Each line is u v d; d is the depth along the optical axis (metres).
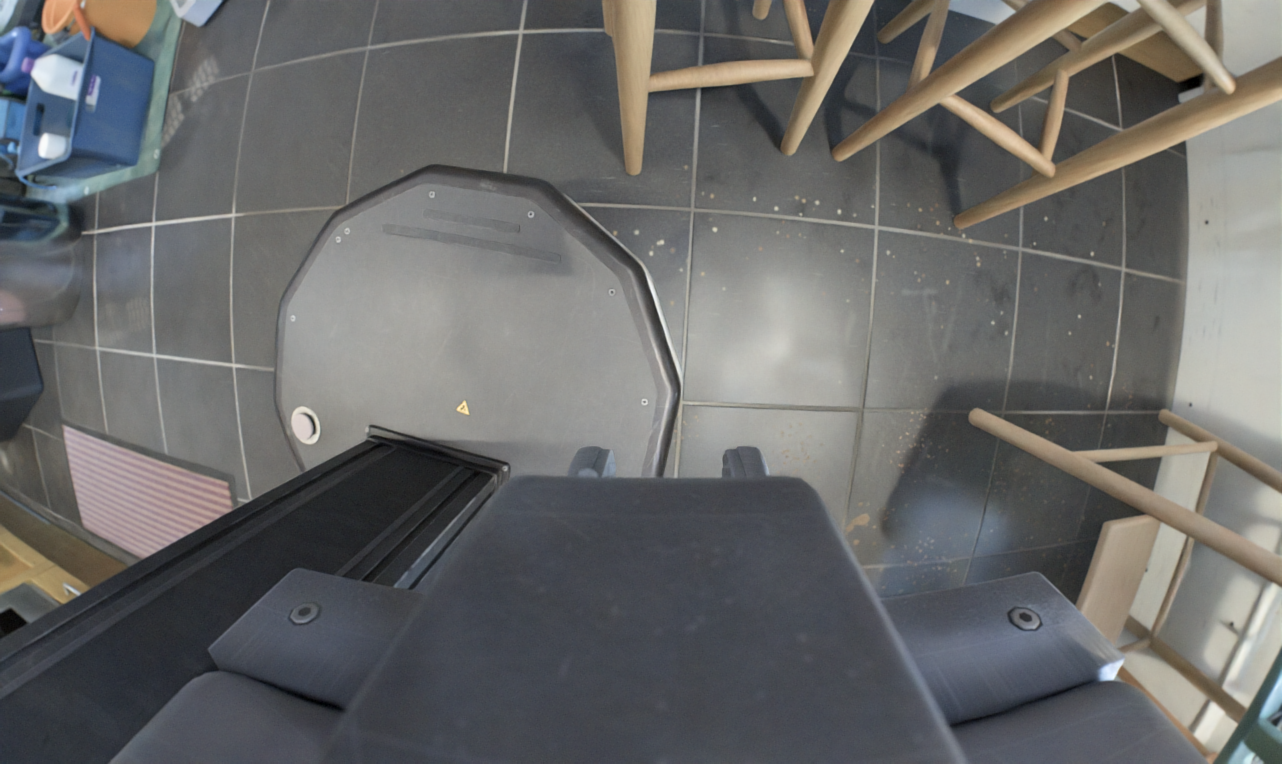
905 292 0.722
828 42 0.377
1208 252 0.659
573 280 0.461
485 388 0.473
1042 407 0.749
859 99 0.686
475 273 0.459
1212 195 0.633
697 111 0.689
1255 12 0.334
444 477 0.429
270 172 0.686
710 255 0.714
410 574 0.282
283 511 0.286
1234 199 0.579
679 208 0.707
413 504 0.364
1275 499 0.466
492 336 0.466
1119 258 0.716
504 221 0.453
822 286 0.721
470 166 0.694
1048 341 0.734
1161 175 0.694
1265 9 0.316
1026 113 0.685
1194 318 0.703
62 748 0.063
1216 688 0.415
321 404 0.474
